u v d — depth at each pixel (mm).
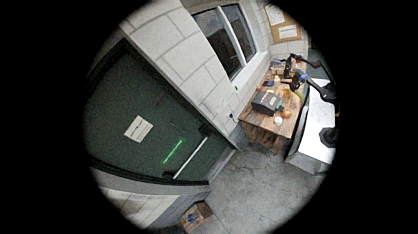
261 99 699
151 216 620
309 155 417
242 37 3322
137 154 578
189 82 495
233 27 3090
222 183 1287
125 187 428
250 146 1424
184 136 823
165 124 670
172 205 781
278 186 804
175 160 842
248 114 860
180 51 398
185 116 763
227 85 695
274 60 993
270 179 925
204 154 1103
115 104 401
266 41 902
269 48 1008
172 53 379
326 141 356
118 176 449
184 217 928
